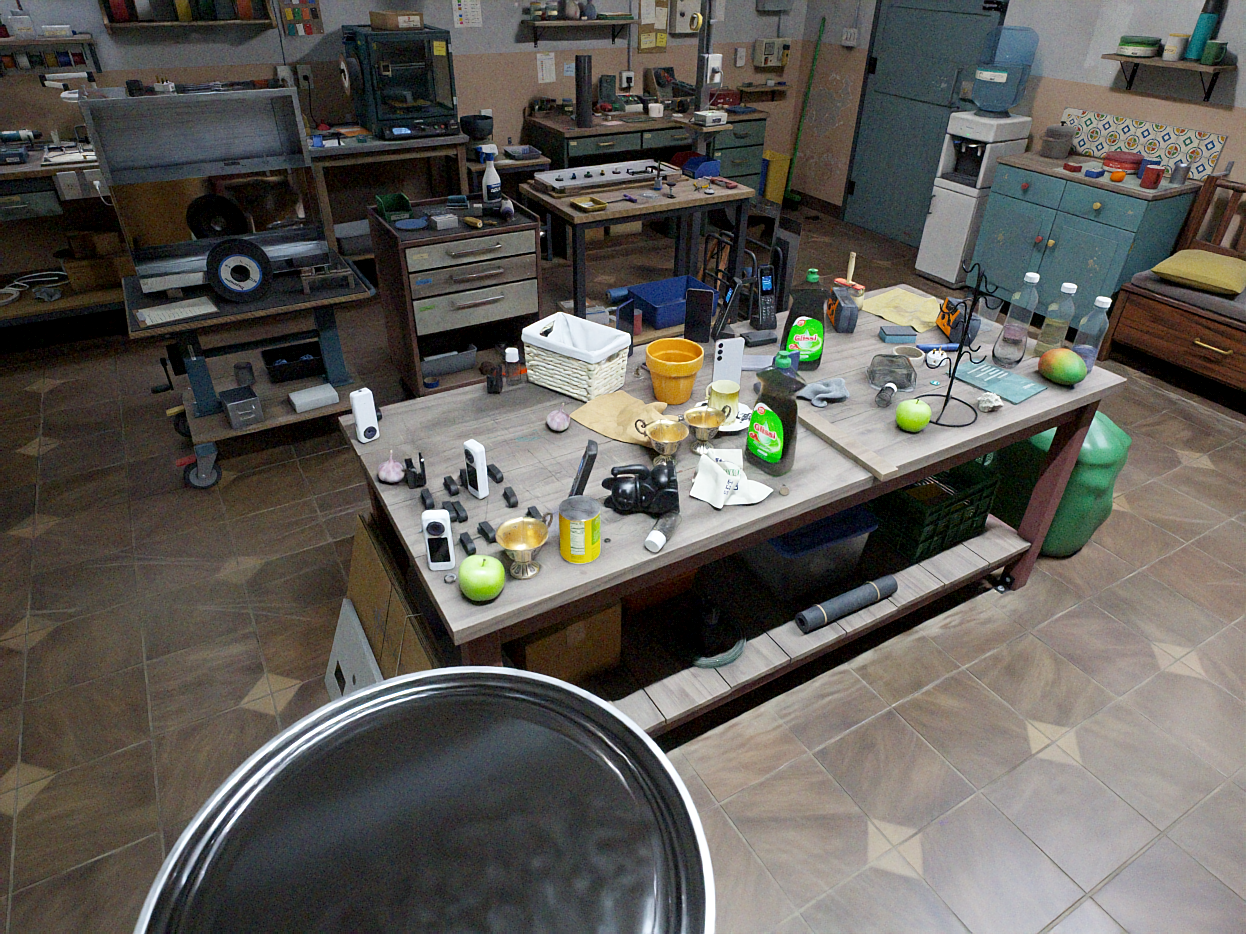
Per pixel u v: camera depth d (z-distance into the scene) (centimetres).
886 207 548.2
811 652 204.0
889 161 536.2
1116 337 383.8
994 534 244.2
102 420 328.6
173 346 281.0
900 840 181.1
